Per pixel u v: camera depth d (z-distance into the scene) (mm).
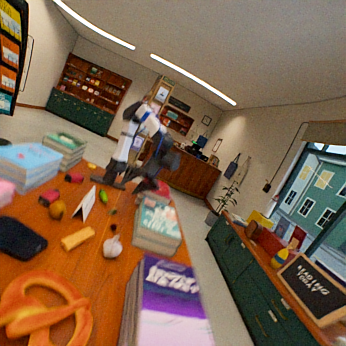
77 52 4832
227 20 1753
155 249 582
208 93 5051
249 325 1238
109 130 5853
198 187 4325
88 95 5341
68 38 4383
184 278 358
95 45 4839
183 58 3431
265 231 1851
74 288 294
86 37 4582
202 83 4277
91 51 4885
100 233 527
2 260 289
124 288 383
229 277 1692
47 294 276
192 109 5966
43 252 346
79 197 640
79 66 4969
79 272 357
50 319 228
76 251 409
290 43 1619
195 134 6222
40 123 3526
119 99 5538
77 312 261
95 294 328
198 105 5942
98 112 5249
